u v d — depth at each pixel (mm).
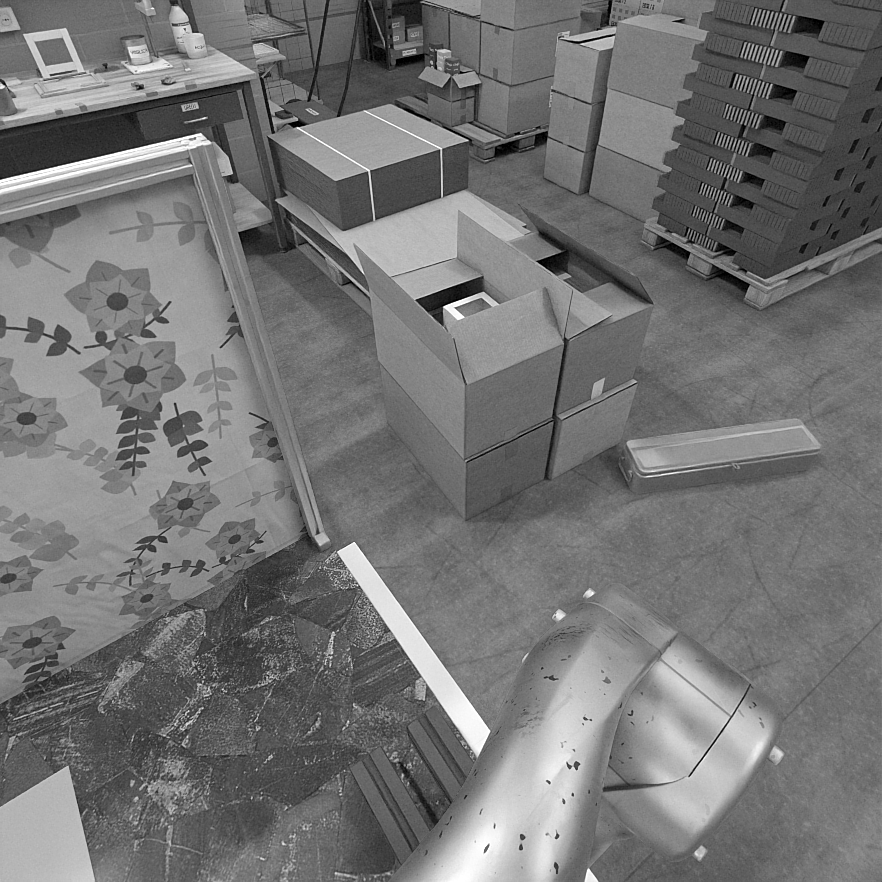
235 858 597
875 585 1798
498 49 3820
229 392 637
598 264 1885
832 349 2600
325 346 2689
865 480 2083
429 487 2100
